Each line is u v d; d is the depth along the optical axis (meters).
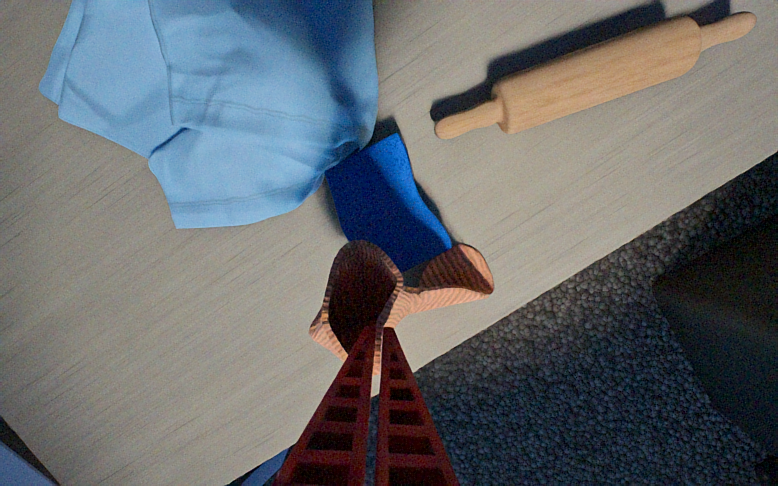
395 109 0.286
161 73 0.282
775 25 0.272
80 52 0.261
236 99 0.256
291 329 0.314
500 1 0.274
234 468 0.335
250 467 0.334
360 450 0.084
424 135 0.289
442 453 0.084
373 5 0.276
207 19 0.250
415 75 0.282
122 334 0.318
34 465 0.362
